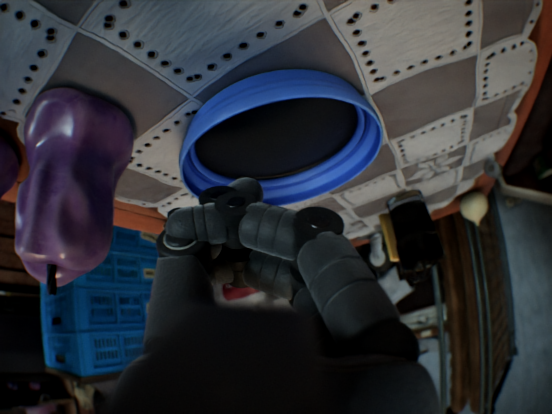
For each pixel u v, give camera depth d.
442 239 1.090
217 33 0.147
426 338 1.800
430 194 0.511
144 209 0.362
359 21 0.150
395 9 0.142
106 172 0.174
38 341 1.098
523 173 0.922
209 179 0.294
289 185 0.335
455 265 1.075
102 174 0.171
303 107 0.222
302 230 0.121
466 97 0.231
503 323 1.208
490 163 0.391
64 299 0.731
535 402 1.344
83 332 0.663
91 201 0.153
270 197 0.336
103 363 0.680
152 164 0.264
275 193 0.336
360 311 0.088
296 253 0.129
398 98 0.231
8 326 1.007
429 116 0.266
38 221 0.129
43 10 0.097
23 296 1.117
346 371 0.070
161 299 0.108
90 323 0.697
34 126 0.145
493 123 0.290
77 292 0.691
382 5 0.139
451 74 0.205
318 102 0.219
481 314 0.883
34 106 0.143
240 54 0.167
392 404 0.059
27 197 0.134
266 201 0.333
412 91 0.226
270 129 0.241
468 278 0.974
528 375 1.469
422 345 1.818
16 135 0.177
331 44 0.171
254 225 0.131
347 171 0.302
